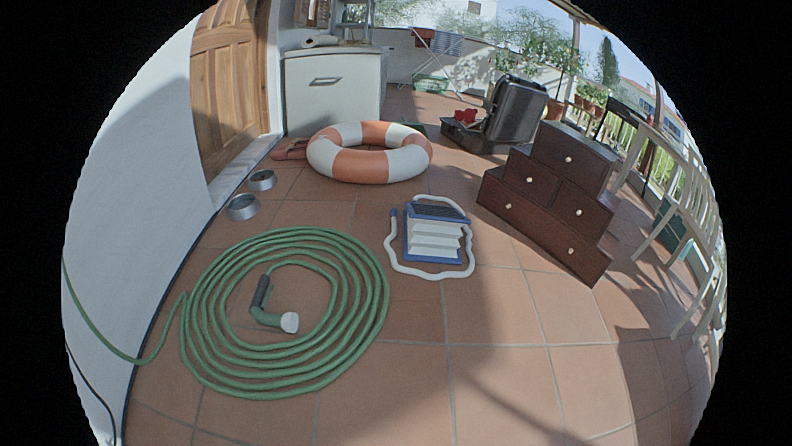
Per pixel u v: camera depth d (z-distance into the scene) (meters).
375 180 1.125
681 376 0.627
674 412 0.526
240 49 0.862
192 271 0.788
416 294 0.807
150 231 0.599
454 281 0.853
